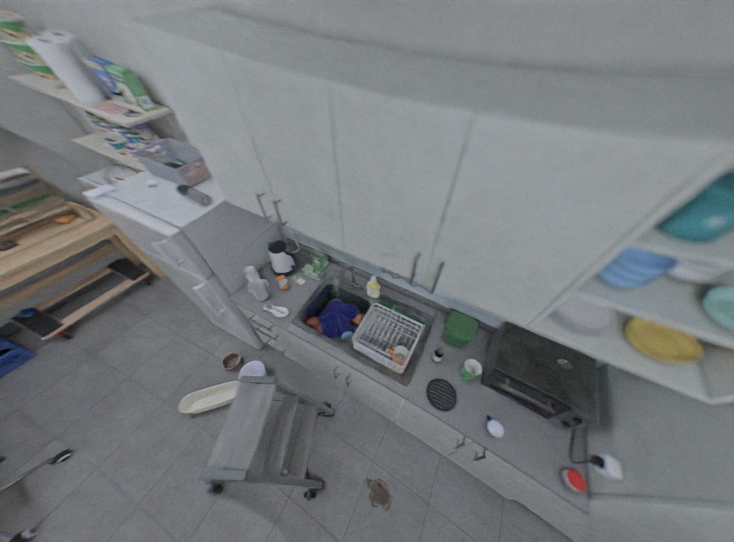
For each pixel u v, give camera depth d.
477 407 1.407
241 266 1.828
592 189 0.638
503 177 0.703
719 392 0.883
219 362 2.404
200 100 1.056
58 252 2.256
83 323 2.648
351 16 0.925
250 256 1.865
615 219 0.660
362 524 1.798
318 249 1.874
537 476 1.256
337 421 2.122
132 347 2.499
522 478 1.400
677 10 0.665
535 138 0.619
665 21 0.677
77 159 2.472
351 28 0.946
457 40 0.834
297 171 1.056
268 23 1.070
